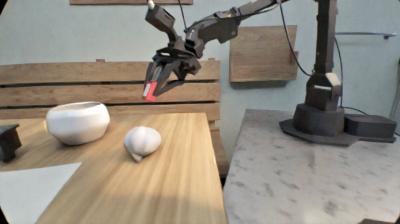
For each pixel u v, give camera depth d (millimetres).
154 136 232
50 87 914
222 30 410
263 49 929
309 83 525
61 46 901
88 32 886
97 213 151
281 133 521
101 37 895
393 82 1023
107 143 289
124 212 151
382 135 456
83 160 238
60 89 919
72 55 916
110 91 932
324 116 462
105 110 306
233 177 321
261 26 895
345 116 508
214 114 992
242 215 242
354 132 475
